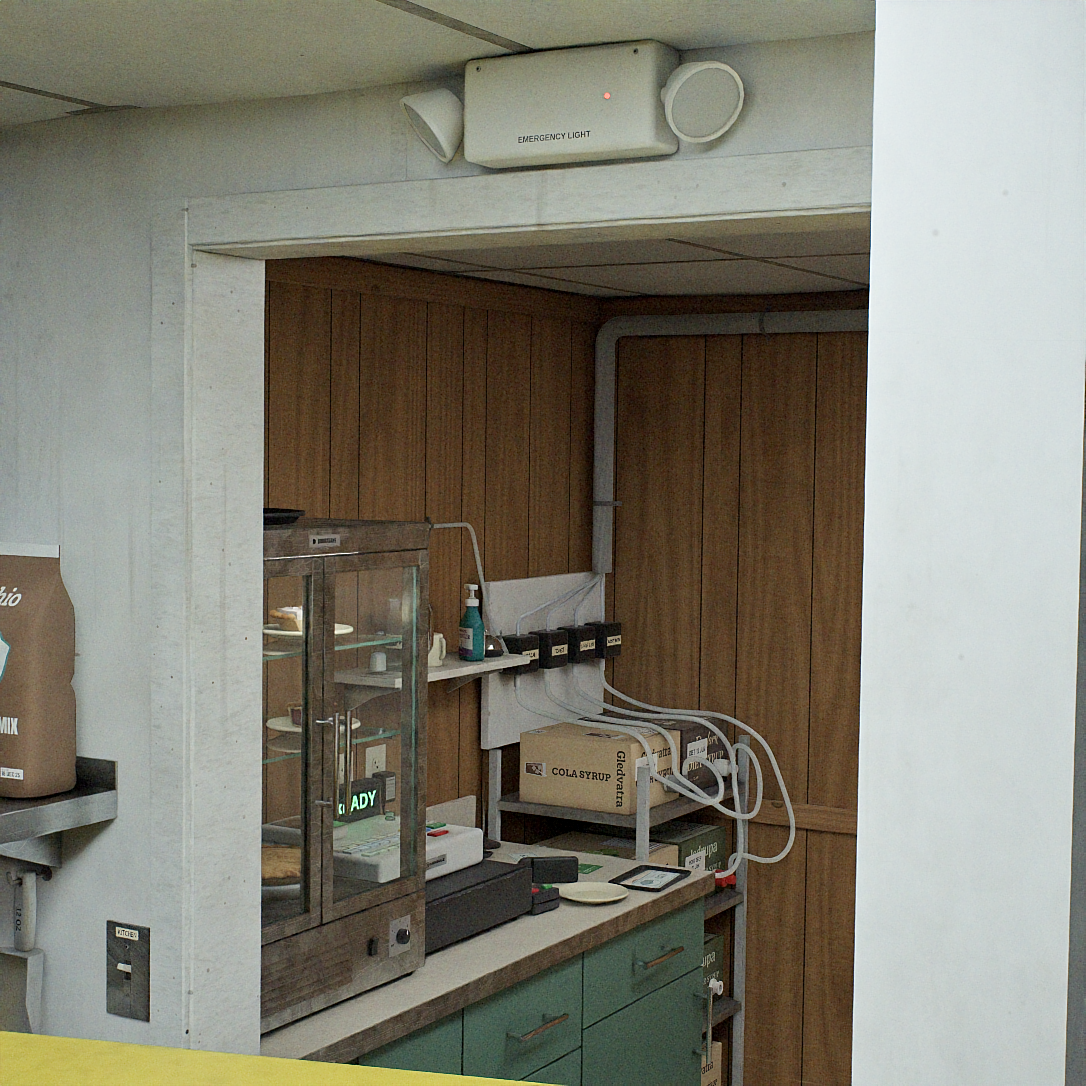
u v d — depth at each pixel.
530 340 4.527
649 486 4.755
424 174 1.956
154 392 2.149
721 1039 4.707
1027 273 0.969
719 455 4.648
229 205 2.081
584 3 1.615
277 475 3.698
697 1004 4.033
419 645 3.171
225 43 1.788
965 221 0.985
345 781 2.937
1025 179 0.967
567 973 3.522
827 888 4.541
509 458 4.463
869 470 1.018
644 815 4.140
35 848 2.233
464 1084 1.529
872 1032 1.029
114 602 2.211
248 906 2.250
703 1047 4.629
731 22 1.673
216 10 1.660
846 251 3.608
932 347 0.997
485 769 4.422
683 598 4.716
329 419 3.839
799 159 1.724
